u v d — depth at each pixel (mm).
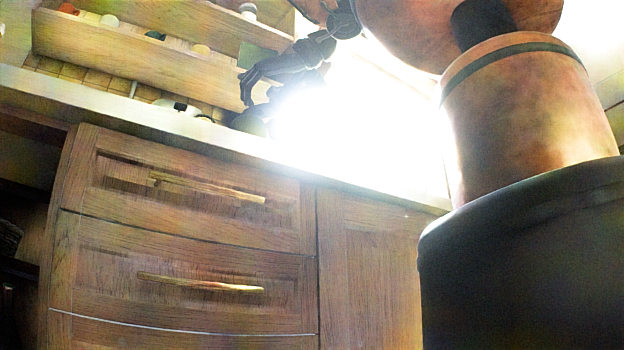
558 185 183
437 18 432
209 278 524
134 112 493
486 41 298
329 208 721
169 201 531
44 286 362
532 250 185
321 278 647
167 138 542
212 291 514
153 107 517
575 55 265
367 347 650
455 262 240
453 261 243
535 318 167
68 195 419
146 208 496
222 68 1120
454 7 409
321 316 615
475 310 209
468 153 301
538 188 193
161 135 532
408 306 762
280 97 799
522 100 257
